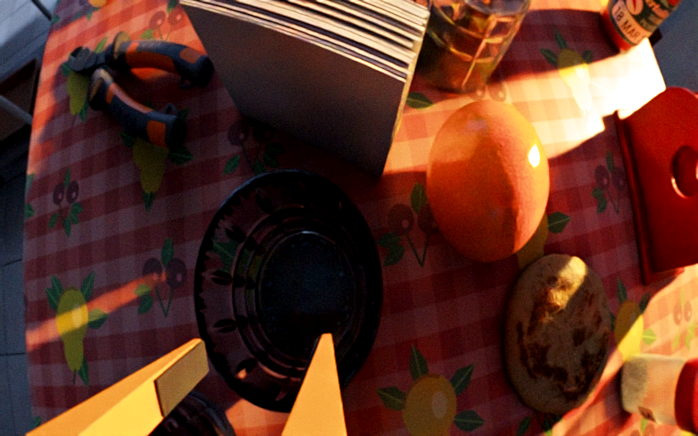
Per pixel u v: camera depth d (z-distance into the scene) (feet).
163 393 0.297
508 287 0.698
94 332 0.696
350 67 0.427
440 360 0.679
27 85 3.065
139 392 0.268
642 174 0.686
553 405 0.616
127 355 0.688
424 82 0.770
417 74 0.774
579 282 0.646
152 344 0.692
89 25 0.835
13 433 2.900
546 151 0.742
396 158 0.743
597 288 0.649
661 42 2.469
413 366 0.679
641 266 0.688
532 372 0.619
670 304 0.675
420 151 0.745
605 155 0.740
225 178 0.744
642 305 0.679
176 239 0.726
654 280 0.662
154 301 0.706
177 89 0.783
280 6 0.423
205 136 0.761
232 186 0.741
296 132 0.722
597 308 0.640
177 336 0.695
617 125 0.740
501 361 0.675
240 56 0.518
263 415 0.669
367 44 0.406
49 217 0.743
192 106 0.774
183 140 0.709
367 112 0.513
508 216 0.495
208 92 0.778
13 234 3.297
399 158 0.743
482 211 0.506
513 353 0.636
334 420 0.212
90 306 0.706
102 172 0.756
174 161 0.754
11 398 2.971
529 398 0.622
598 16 0.809
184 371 0.341
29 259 0.727
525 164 0.482
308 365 0.306
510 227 0.503
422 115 0.758
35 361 0.684
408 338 0.688
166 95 0.781
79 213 0.742
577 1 0.816
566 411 0.619
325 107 0.561
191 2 0.429
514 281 0.699
